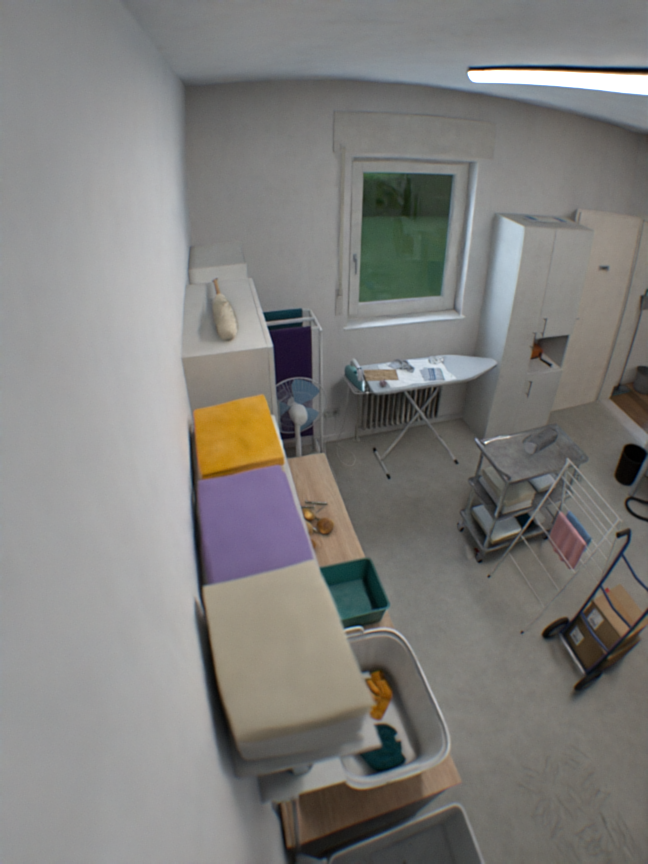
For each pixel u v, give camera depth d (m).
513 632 2.599
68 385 0.346
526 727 2.012
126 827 0.230
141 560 0.489
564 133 3.293
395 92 2.825
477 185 3.363
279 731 0.590
